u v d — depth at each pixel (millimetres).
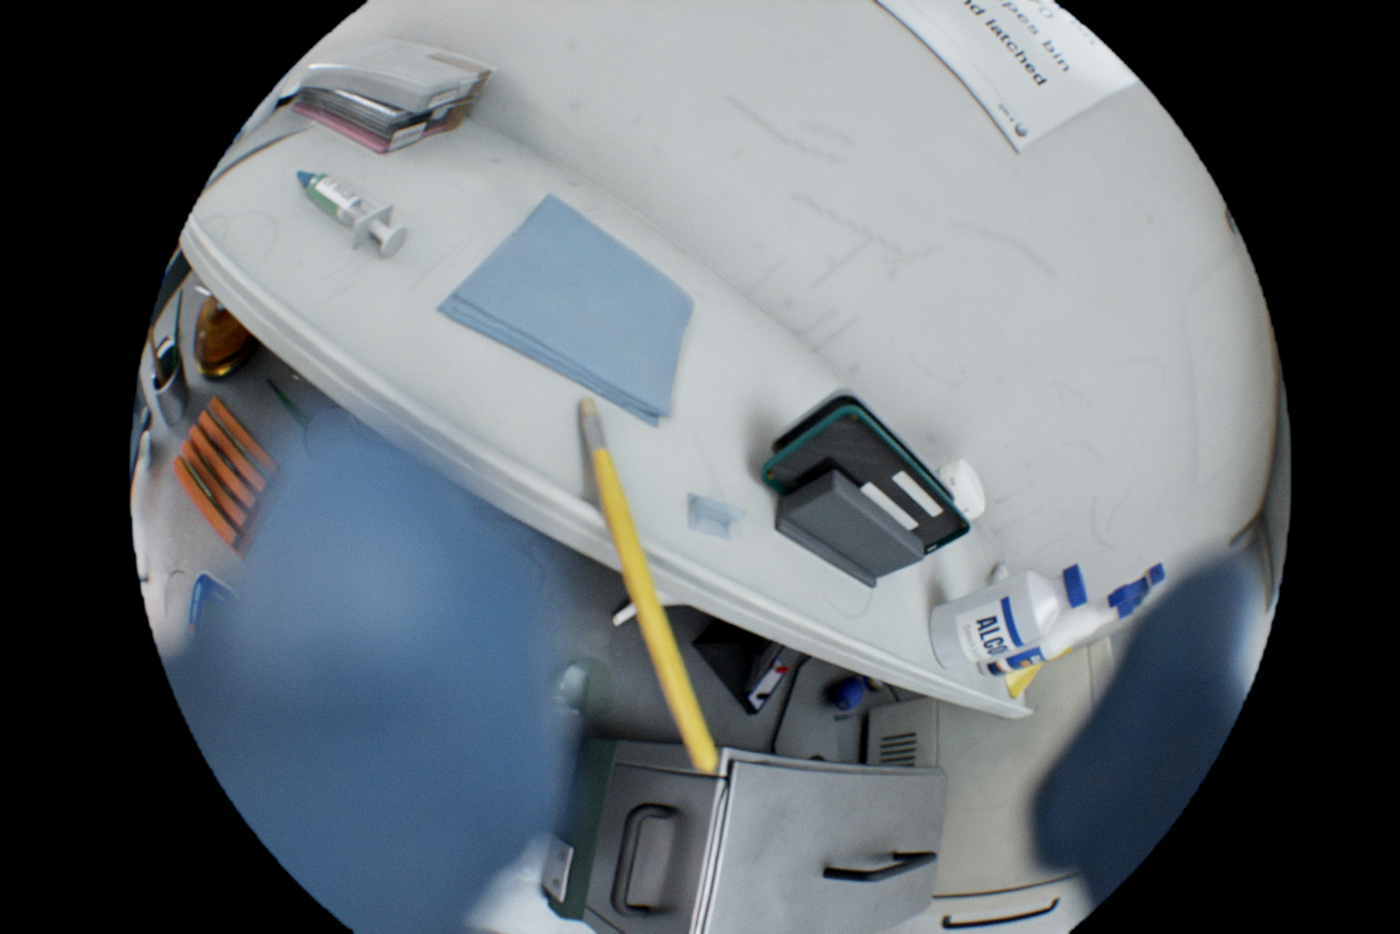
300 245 128
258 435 301
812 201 304
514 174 256
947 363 393
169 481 175
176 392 176
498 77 228
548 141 281
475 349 183
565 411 203
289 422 337
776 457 251
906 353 396
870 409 247
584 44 211
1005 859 330
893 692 775
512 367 193
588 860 277
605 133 276
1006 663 349
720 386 290
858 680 694
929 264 322
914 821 314
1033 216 257
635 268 264
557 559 513
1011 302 325
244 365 297
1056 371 363
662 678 140
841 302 370
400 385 152
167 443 177
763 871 210
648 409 228
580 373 211
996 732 490
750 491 262
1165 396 328
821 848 244
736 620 230
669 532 212
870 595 296
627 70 231
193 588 170
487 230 217
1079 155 193
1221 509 417
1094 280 275
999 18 121
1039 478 481
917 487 260
